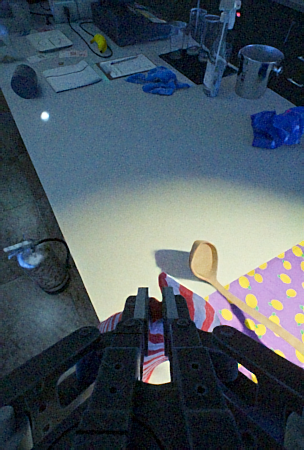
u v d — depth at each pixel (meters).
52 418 0.089
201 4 2.319
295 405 0.077
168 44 1.216
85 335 0.103
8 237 1.742
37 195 1.963
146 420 0.069
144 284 0.525
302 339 0.469
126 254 0.564
